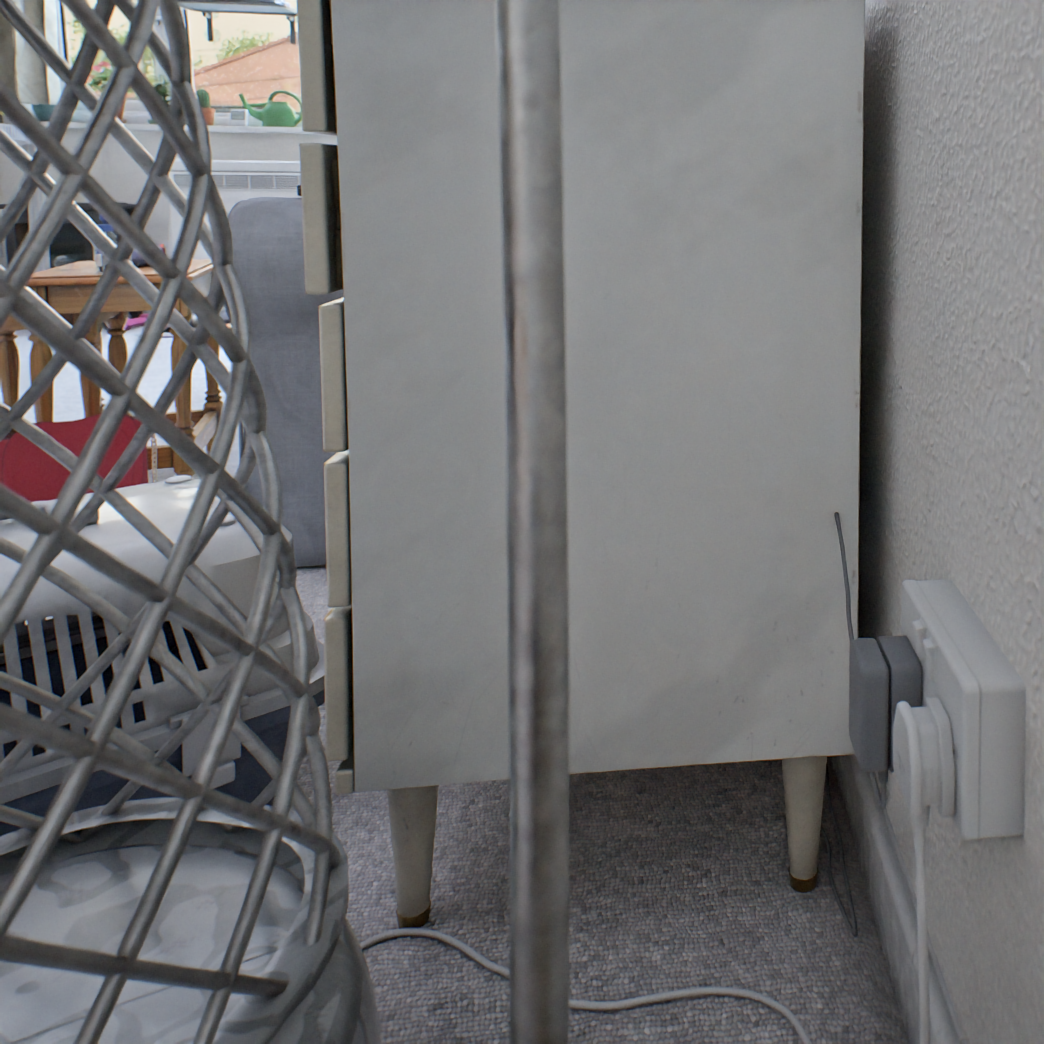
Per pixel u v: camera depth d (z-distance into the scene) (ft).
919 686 2.066
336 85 2.544
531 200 1.227
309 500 5.388
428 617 2.699
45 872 2.249
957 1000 2.261
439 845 3.217
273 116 14.860
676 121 2.653
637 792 3.471
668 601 2.775
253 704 3.133
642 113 2.641
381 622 2.685
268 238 5.123
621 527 2.739
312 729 2.113
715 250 2.698
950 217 2.232
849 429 2.791
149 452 6.561
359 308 2.601
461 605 2.706
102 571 1.529
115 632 2.952
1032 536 1.747
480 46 2.576
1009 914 1.905
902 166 2.686
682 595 2.778
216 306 1.973
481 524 2.692
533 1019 1.326
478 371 2.653
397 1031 2.555
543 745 1.295
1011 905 1.893
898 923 2.602
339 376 2.615
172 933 2.060
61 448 2.154
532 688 1.285
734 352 2.731
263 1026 1.790
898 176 2.733
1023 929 1.832
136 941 1.566
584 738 2.782
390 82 2.558
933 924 2.453
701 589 2.783
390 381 2.628
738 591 2.796
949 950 2.317
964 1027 2.212
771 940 2.823
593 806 3.398
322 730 3.875
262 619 1.824
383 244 2.593
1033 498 1.740
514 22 1.207
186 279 1.679
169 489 3.598
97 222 13.784
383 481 2.651
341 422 2.627
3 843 2.281
